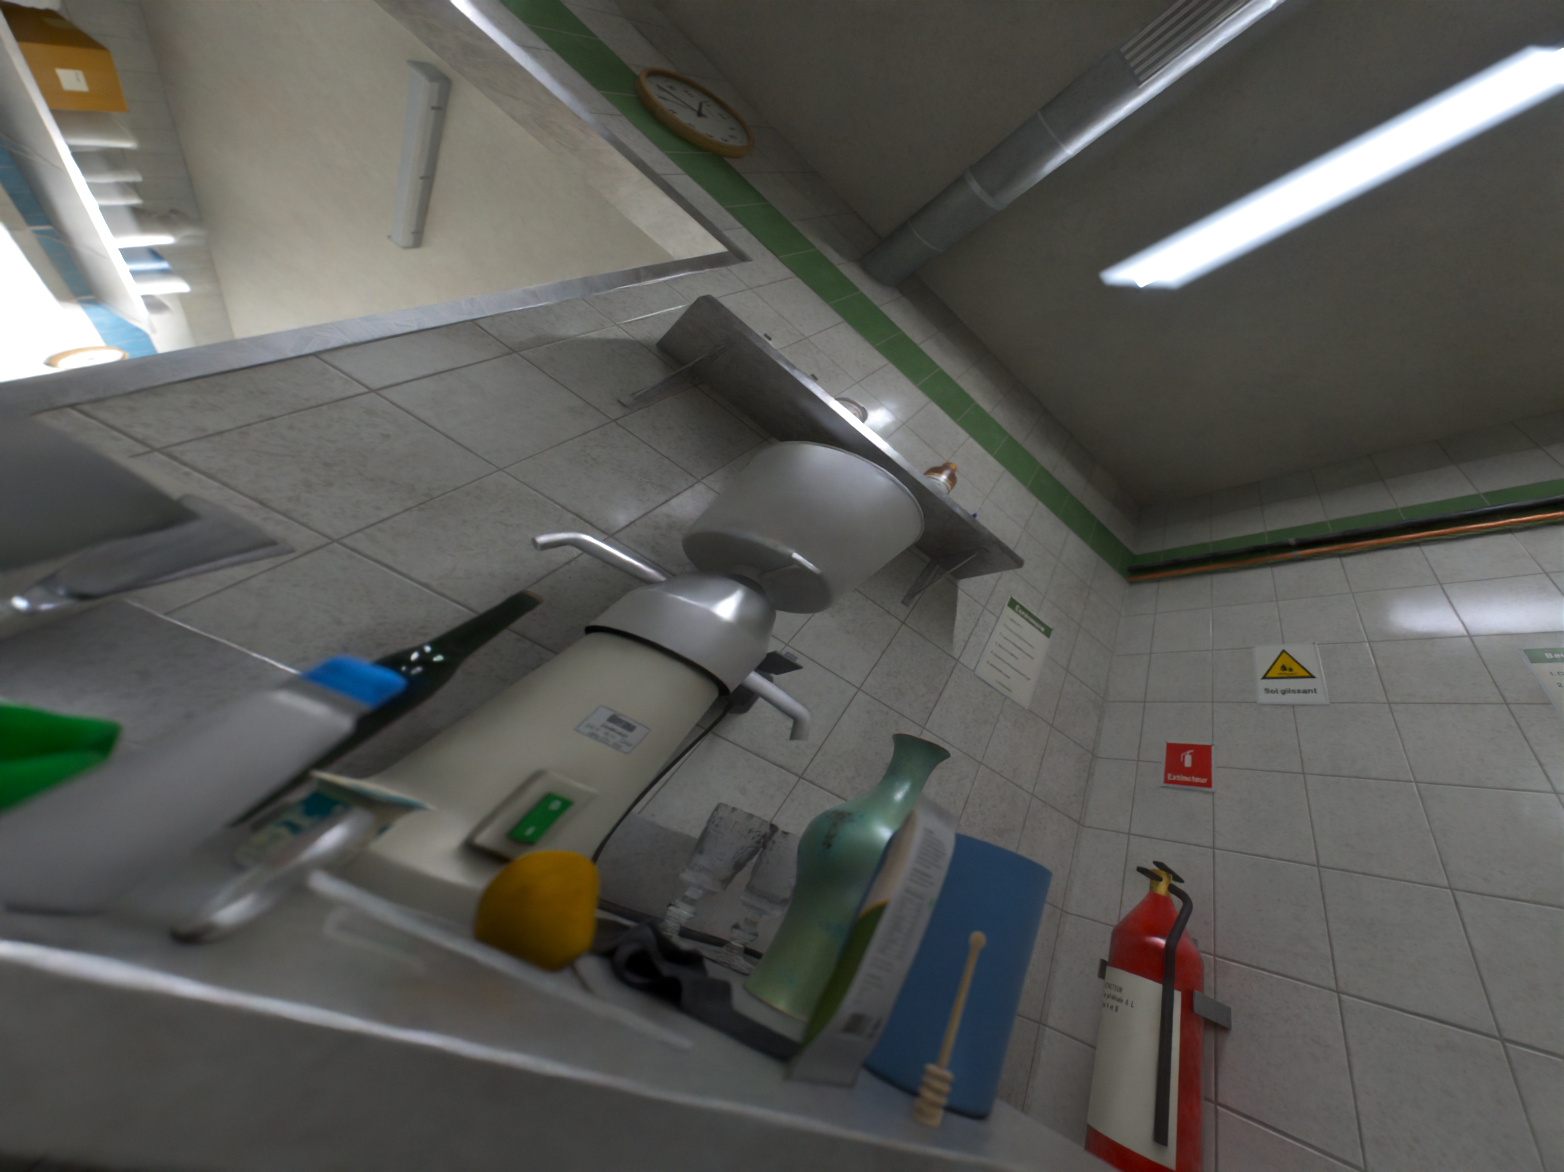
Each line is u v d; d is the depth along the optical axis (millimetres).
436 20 1120
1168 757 1326
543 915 310
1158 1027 807
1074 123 1273
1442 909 852
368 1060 190
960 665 1247
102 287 3023
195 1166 163
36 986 158
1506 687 1073
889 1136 288
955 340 1944
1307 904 945
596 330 991
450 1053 203
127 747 447
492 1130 201
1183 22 1077
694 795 773
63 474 251
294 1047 182
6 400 522
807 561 660
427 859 354
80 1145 153
